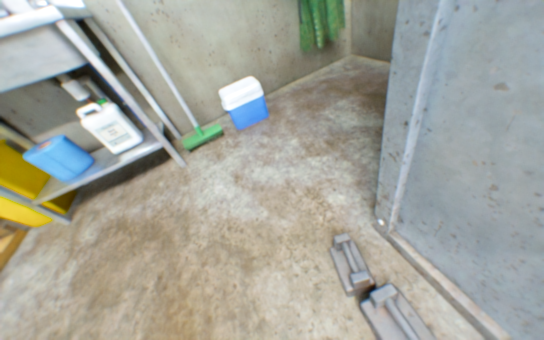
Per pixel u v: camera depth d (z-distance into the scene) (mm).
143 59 1315
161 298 791
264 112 1478
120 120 1181
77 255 1078
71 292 931
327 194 904
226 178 1168
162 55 1340
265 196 996
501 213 342
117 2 1043
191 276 817
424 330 481
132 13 1187
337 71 1713
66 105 1303
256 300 692
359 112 1245
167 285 820
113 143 1219
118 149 1246
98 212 1285
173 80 1442
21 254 1209
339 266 631
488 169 325
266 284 718
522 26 231
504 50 250
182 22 1288
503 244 367
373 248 701
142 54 1300
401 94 366
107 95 1348
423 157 420
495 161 311
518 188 305
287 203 931
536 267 343
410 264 636
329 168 1005
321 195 910
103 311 825
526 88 249
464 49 279
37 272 1076
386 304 484
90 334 780
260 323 645
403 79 348
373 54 1654
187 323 705
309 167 1047
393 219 615
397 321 461
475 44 268
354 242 669
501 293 426
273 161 1156
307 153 1123
